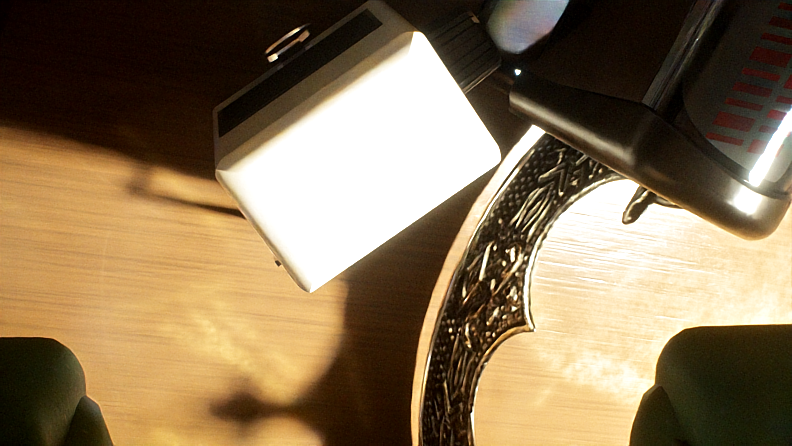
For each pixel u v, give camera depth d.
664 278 0.300
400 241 0.273
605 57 0.214
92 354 0.256
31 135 0.239
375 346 0.278
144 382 0.262
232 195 0.201
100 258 0.251
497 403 0.294
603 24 0.218
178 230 0.255
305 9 0.250
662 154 0.195
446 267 0.279
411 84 0.199
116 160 0.246
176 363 0.263
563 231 0.286
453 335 0.271
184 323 0.261
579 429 0.305
